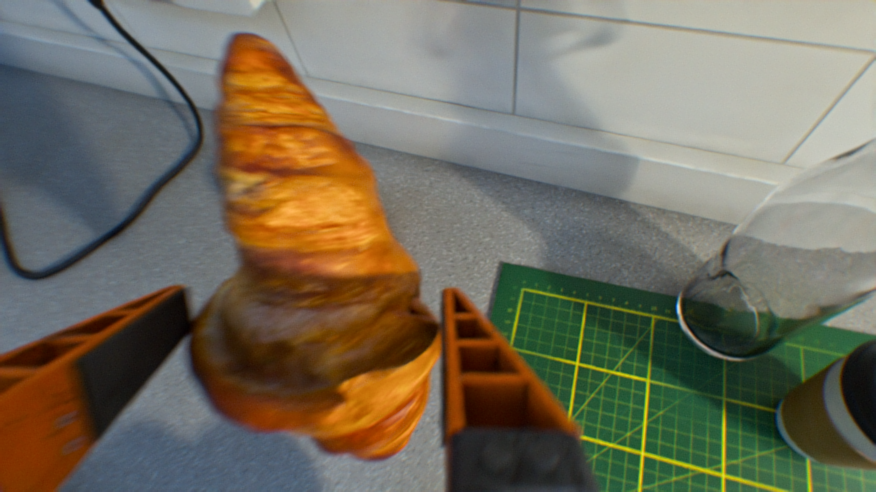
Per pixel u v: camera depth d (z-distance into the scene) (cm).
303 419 11.9
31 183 51.6
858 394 23.5
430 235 42.6
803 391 28.6
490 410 9.4
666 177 37.5
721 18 27.3
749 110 31.8
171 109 54.3
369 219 13.3
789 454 31.3
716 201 37.9
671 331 35.9
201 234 45.7
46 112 56.7
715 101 32.2
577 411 34.1
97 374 10.5
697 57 29.9
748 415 32.6
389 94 42.9
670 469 31.7
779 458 31.3
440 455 34.1
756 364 34.1
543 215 42.1
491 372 10.8
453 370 9.5
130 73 52.8
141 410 38.3
